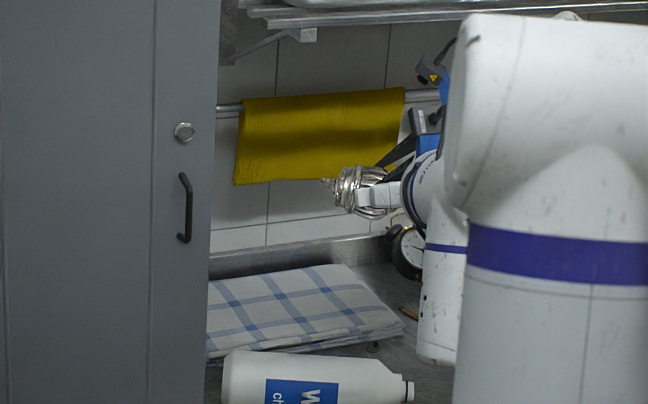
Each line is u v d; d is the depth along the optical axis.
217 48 1.379
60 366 1.463
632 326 0.687
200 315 1.517
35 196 1.359
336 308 1.943
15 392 1.451
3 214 1.349
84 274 1.425
